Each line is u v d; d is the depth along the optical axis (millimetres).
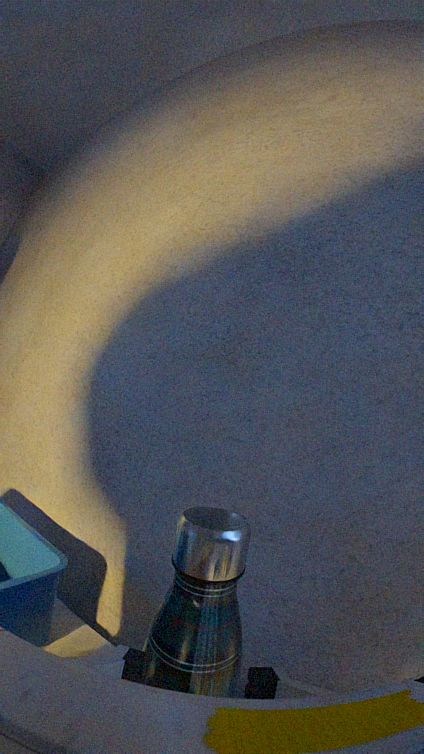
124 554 274
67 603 297
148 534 267
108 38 544
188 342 309
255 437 242
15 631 157
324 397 221
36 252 716
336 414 213
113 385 353
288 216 289
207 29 528
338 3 324
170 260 366
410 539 155
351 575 167
